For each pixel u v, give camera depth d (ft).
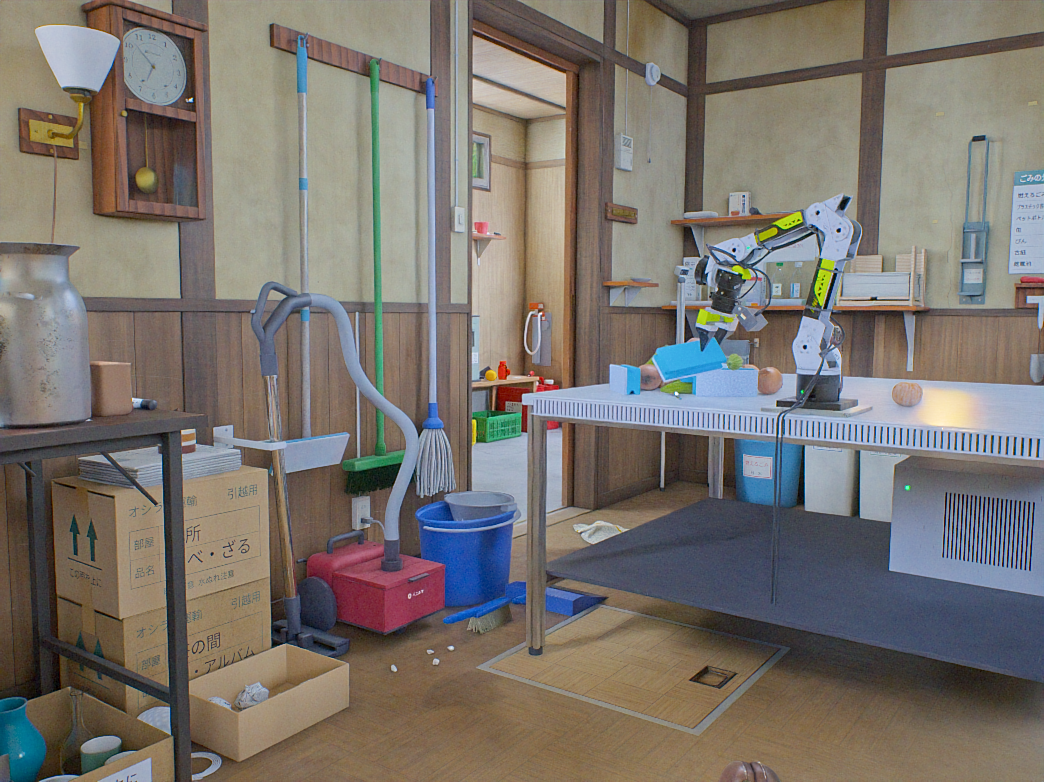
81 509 6.341
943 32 12.944
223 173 7.778
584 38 12.459
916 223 13.344
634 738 6.287
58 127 6.521
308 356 8.471
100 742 5.663
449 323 10.411
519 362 23.566
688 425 6.612
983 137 12.568
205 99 7.568
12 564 6.500
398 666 7.532
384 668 7.488
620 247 13.715
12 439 4.408
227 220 7.841
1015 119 12.493
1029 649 6.019
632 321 14.182
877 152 13.577
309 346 8.700
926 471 7.613
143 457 6.616
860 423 5.858
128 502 6.127
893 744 6.224
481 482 15.657
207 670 6.736
